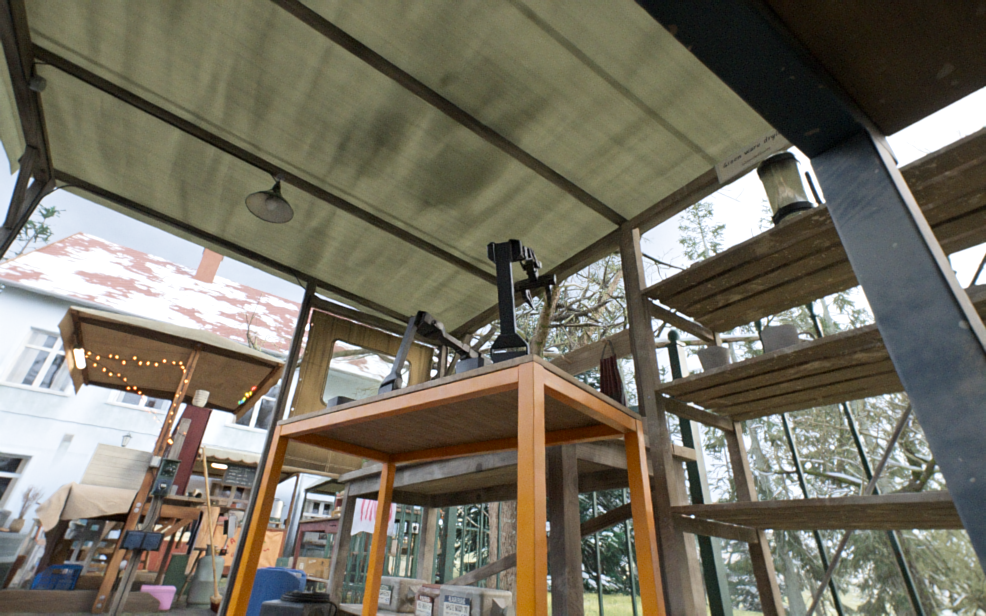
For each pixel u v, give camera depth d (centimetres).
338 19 170.3
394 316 344.5
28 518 943.8
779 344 119.5
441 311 336.9
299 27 174.4
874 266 32.2
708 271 137.7
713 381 126.1
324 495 1259.5
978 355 26.7
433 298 322.1
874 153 34.5
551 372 93.4
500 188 228.7
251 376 526.8
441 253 275.1
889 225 32.3
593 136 196.7
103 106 218.3
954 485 25.9
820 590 124.6
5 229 235.6
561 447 135.6
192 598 409.1
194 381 583.1
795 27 32.6
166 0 171.9
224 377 546.2
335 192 247.7
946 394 27.3
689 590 112.3
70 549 523.5
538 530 75.3
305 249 290.0
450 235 263.6
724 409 145.3
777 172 134.0
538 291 280.2
